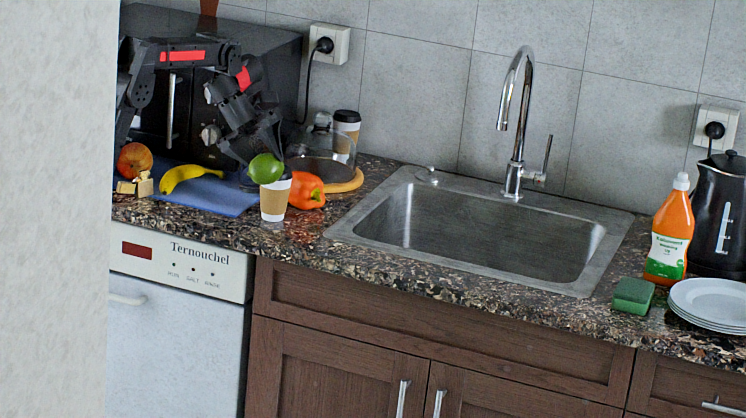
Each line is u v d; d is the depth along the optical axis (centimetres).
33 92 56.2
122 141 243.5
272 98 270.9
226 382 284.3
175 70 292.0
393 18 308.2
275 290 273.2
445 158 313.8
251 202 283.5
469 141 310.4
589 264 269.3
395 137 316.8
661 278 262.6
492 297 251.0
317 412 278.3
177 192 285.1
